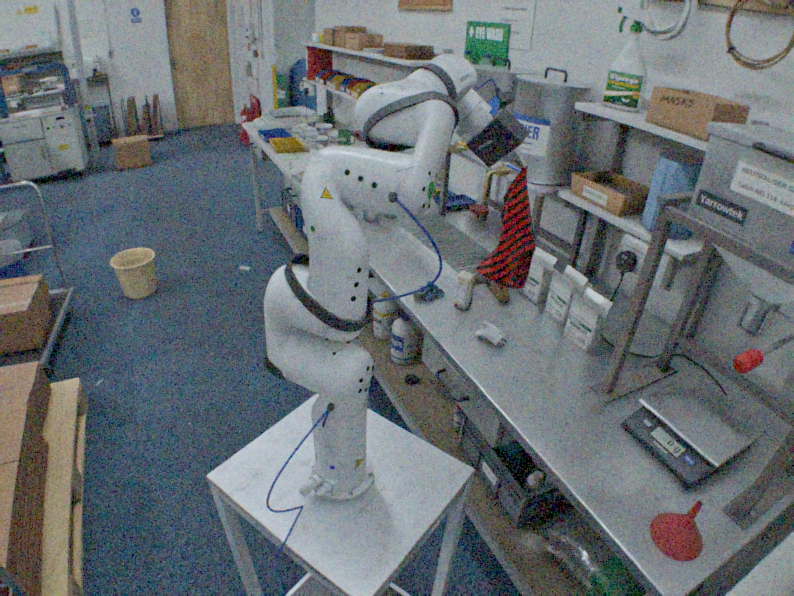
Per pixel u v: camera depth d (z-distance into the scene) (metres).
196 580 1.540
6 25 5.371
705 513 0.826
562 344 1.275
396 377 2.190
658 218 0.877
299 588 1.249
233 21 6.747
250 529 1.730
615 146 1.375
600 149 1.483
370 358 0.754
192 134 6.949
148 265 2.957
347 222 0.634
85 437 2.030
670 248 1.097
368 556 0.773
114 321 2.812
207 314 2.919
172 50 6.652
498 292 1.442
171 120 7.113
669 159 1.075
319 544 0.787
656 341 1.302
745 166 0.694
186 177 5.173
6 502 1.311
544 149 1.409
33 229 3.957
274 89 5.675
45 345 2.328
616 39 1.313
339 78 2.996
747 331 0.845
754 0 0.906
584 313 1.219
